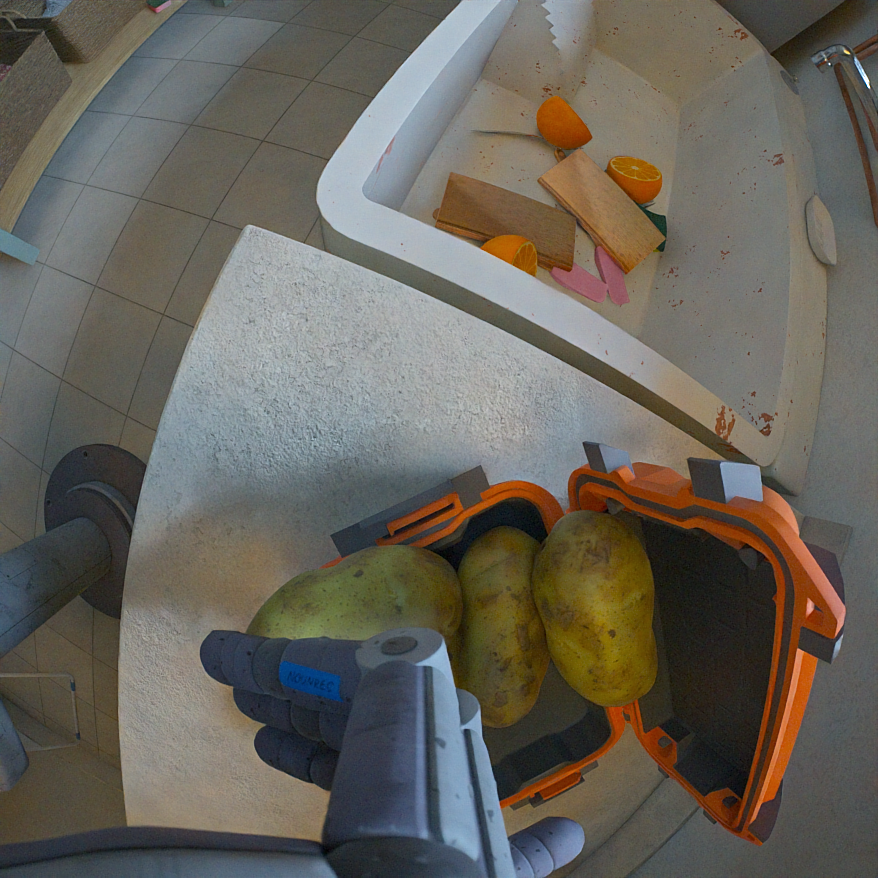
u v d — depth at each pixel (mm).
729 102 474
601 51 602
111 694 926
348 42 1006
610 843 302
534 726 256
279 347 216
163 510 205
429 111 314
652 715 210
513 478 248
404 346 231
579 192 566
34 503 865
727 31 376
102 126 828
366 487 230
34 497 865
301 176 1021
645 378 289
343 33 998
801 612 69
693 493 108
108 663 930
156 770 198
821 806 136
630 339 285
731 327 429
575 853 59
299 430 221
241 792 215
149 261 938
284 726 79
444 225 528
